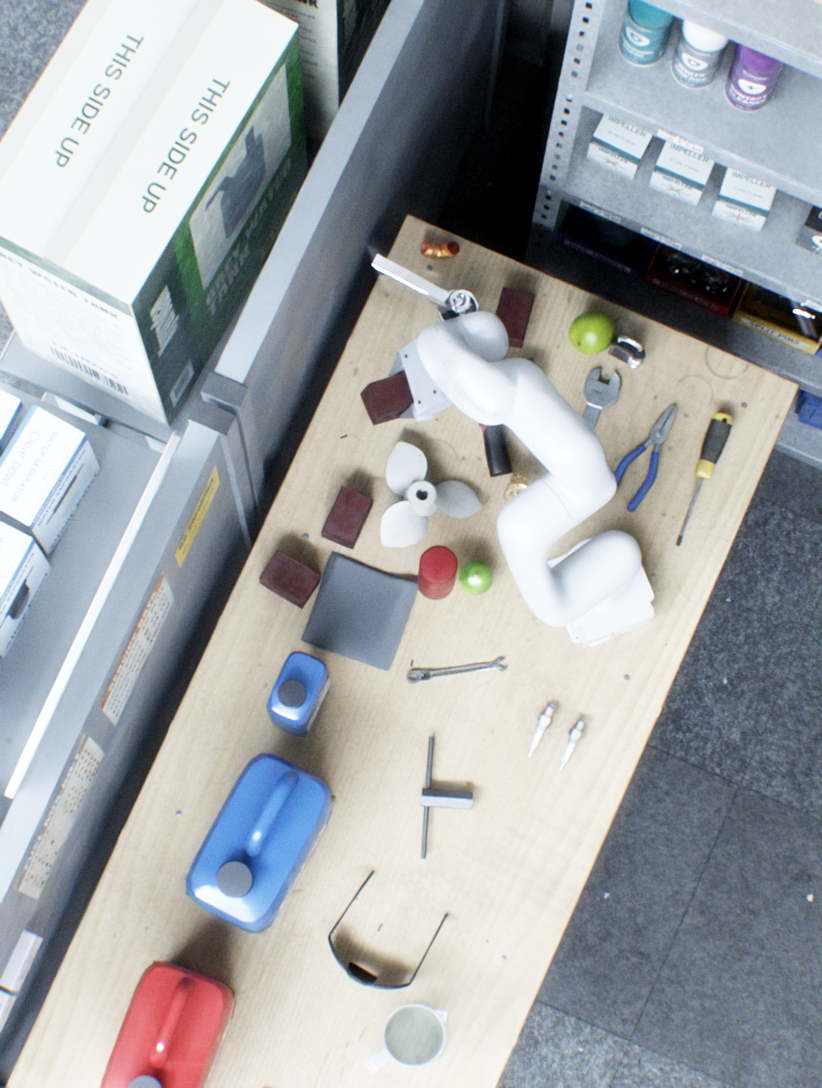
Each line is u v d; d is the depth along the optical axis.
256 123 3.631
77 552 4.137
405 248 4.313
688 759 5.083
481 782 4.168
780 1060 4.988
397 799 4.161
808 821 5.067
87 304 3.627
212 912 4.034
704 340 4.658
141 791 4.156
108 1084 3.871
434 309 4.297
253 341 3.696
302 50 3.879
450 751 4.175
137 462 4.163
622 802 5.067
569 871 4.146
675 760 5.083
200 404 3.676
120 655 3.662
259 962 4.113
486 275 4.308
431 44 4.058
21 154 3.518
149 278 3.510
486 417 3.755
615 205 4.228
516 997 4.111
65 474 3.933
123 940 4.115
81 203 3.496
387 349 4.284
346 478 4.246
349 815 4.155
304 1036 4.095
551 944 4.126
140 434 4.600
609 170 4.238
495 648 4.204
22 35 5.308
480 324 3.817
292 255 3.718
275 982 4.108
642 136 4.160
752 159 3.787
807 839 5.061
